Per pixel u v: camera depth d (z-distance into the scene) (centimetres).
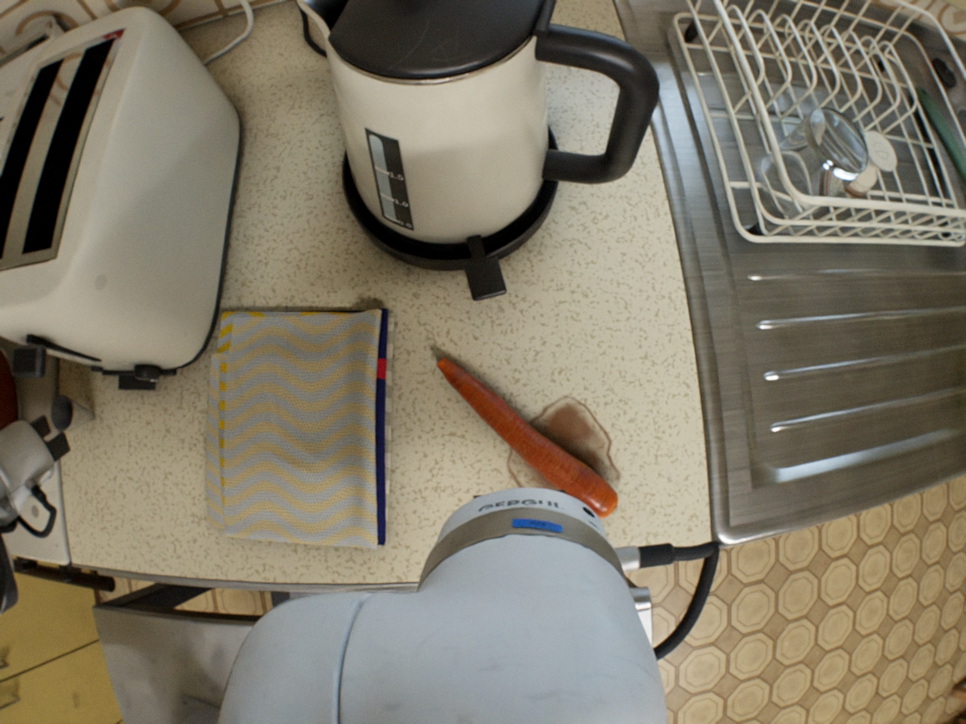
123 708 46.6
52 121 27.0
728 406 42.9
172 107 32.8
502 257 44.4
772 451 42.9
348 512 40.4
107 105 27.1
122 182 28.3
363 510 39.9
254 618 52.1
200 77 36.6
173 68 32.0
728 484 41.9
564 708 9.7
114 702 106.3
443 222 38.1
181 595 66.3
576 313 44.0
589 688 10.1
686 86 48.4
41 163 26.5
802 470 42.3
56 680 86.4
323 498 40.6
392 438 42.6
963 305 44.8
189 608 124.5
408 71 23.7
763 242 45.8
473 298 40.2
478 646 11.5
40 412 43.3
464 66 23.7
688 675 121.0
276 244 45.2
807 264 45.5
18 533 41.3
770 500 41.6
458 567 15.9
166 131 32.5
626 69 25.7
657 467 42.1
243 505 40.5
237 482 40.8
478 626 12.2
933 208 33.1
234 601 125.1
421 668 11.0
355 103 27.6
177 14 46.7
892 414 43.1
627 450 42.3
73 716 86.7
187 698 46.9
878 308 44.8
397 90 25.1
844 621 121.5
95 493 41.8
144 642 48.3
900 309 44.8
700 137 47.5
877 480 41.6
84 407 43.1
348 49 23.8
